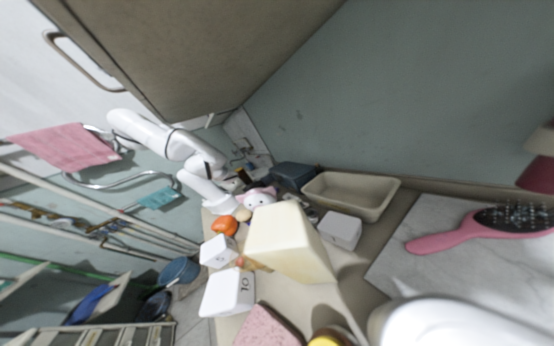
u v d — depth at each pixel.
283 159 0.738
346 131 0.349
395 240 0.232
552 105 0.150
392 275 0.192
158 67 0.183
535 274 0.151
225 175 0.402
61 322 0.737
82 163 0.678
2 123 0.577
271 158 0.820
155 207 0.933
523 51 0.140
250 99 0.539
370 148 0.337
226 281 0.220
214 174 0.374
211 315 0.192
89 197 0.799
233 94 0.416
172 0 0.113
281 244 0.112
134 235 0.996
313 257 0.123
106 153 0.716
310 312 0.191
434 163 0.267
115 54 0.141
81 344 0.544
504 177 0.215
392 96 0.237
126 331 0.668
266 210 0.165
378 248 0.235
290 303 0.208
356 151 0.373
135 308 1.035
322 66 0.278
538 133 0.126
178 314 0.923
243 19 0.158
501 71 0.155
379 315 0.063
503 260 0.169
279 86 0.392
